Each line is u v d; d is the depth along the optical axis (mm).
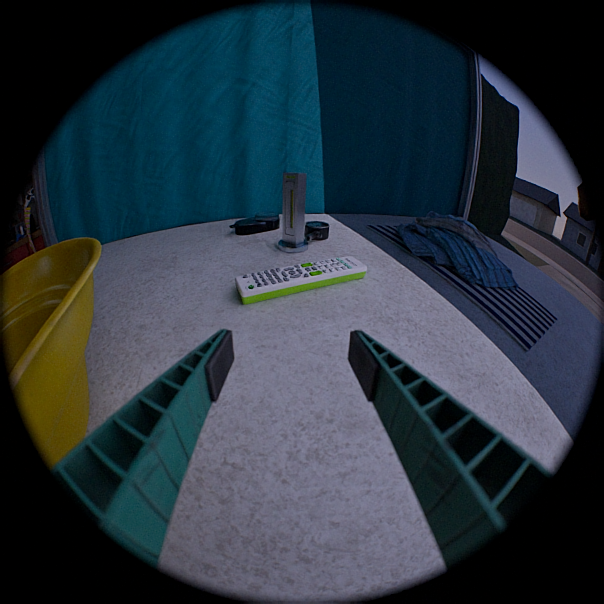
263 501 112
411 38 354
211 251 433
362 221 659
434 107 555
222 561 69
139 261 402
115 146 387
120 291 307
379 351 82
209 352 73
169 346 222
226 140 507
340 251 447
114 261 408
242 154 538
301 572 68
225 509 103
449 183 769
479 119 559
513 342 236
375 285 344
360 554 78
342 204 716
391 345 239
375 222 664
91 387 158
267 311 282
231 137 506
